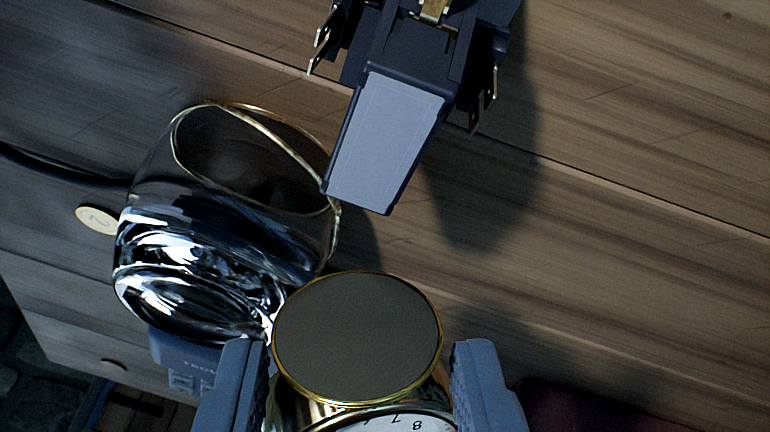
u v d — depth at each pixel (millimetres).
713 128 211
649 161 230
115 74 262
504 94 221
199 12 224
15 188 363
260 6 215
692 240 259
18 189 363
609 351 351
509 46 204
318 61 173
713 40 186
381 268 337
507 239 289
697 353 330
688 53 191
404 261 326
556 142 233
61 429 2086
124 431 1746
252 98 254
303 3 210
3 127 315
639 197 247
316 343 167
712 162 223
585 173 245
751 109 202
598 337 341
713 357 329
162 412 1787
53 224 389
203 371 342
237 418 152
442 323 372
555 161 244
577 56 201
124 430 1748
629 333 330
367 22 166
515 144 239
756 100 199
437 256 315
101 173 327
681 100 205
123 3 229
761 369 328
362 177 165
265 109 257
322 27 159
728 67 192
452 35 146
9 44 263
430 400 178
